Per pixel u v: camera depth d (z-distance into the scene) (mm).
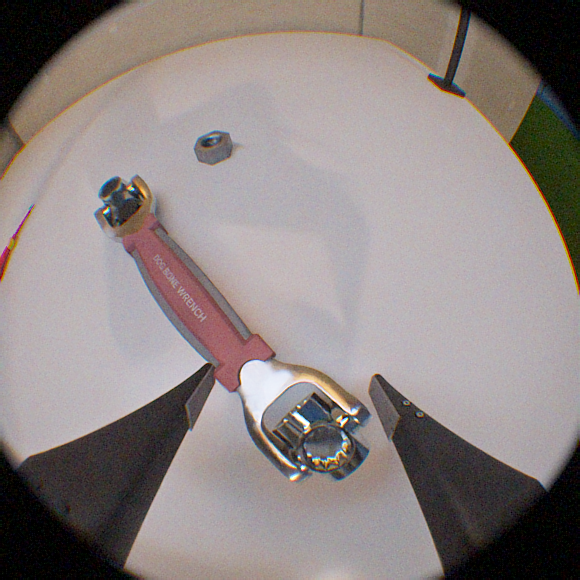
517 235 161
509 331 132
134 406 126
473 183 183
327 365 134
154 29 346
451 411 118
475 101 591
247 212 172
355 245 159
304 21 422
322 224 166
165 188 187
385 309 144
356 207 171
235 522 98
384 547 82
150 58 465
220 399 129
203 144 188
